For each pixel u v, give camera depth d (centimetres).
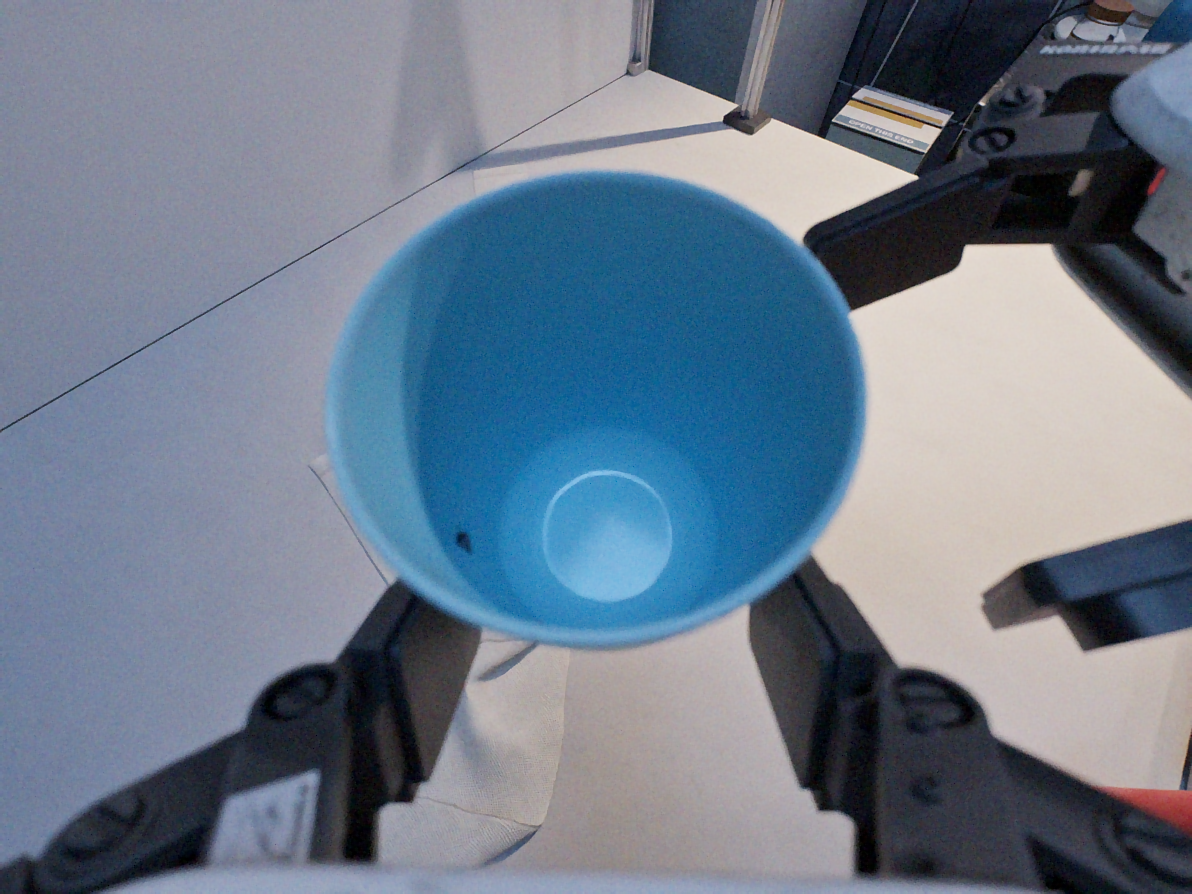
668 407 13.7
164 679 39.8
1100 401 54.8
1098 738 38.2
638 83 91.0
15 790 35.9
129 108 45.6
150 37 44.1
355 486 6.1
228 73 49.6
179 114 48.5
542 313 10.6
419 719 8.2
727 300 9.1
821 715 7.5
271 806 5.4
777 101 127.4
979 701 6.4
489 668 38.2
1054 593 7.6
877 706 6.6
